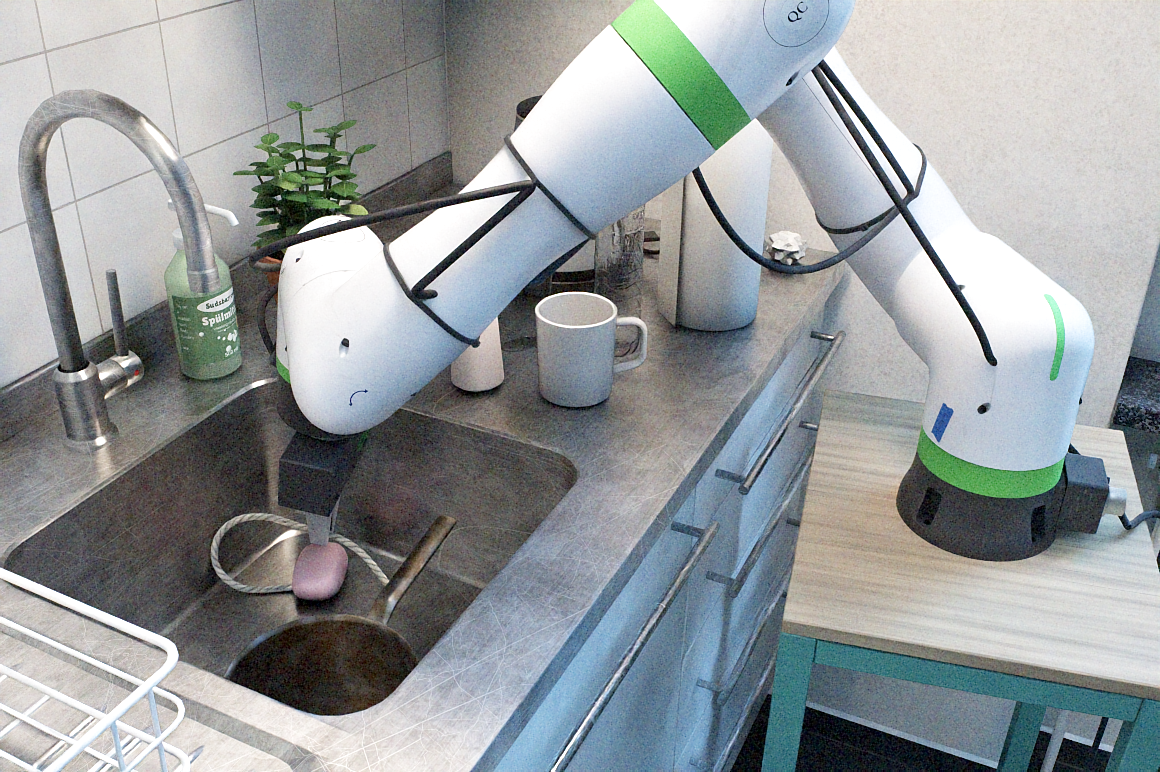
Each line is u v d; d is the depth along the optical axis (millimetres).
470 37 1670
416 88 1632
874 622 976
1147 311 1529
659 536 1035
